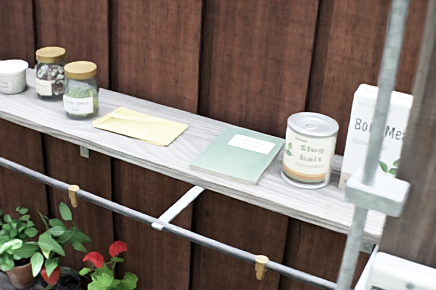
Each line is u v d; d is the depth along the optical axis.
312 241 1.183
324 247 1.175
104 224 1.465
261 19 1.042
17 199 1.604
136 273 1.483
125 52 1.216
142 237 1.417
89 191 1.441
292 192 0.950
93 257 1.278
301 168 0.948
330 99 1.041
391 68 0.333
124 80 1.247
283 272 0.809
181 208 0.929
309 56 1.028
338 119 1.049
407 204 0.387
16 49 1.369
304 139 0.924
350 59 0.993
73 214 1.509
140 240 1.424
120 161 1.348
